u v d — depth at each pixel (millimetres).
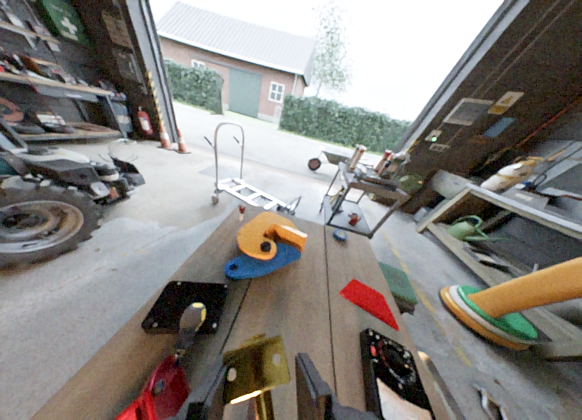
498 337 1197
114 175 1288
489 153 2343
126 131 3060
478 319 1235
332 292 441
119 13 2394
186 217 1659
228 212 1873
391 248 1934
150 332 289
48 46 2359
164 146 3106
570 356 1155
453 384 566
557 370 1210
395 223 2498
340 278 485
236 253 483
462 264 1957
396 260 1770
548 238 1750
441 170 2464
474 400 550
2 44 2125
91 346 811
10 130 1898
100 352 275
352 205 2068
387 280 912
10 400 692
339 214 1797
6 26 2003
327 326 368
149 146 3063
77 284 1005
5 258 920
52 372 745
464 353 1138
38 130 2063
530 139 2140
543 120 2099
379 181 1310
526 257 1824
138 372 264
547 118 2089
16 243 973
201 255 454
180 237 1429
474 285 1702
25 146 1998
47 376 736
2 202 851
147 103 2985
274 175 3188
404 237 2205
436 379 556
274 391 273
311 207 2390
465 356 1124
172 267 1187
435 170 2575
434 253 2030
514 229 1964
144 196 1806
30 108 2219
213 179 2497
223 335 317
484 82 1998
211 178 2511
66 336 829
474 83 2013
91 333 846
